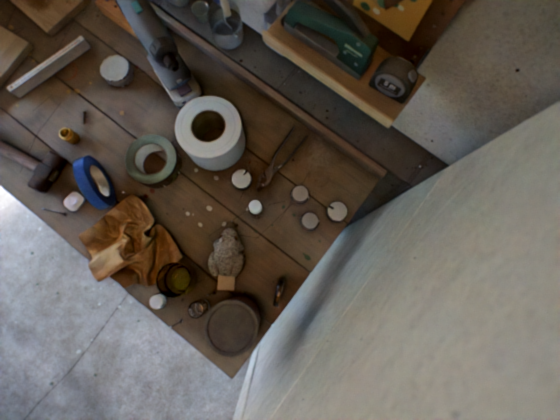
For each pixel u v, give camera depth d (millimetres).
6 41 924
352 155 864
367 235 846
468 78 593
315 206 870
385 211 848
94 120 906
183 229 858
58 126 903
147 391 1628
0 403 1616
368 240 788
